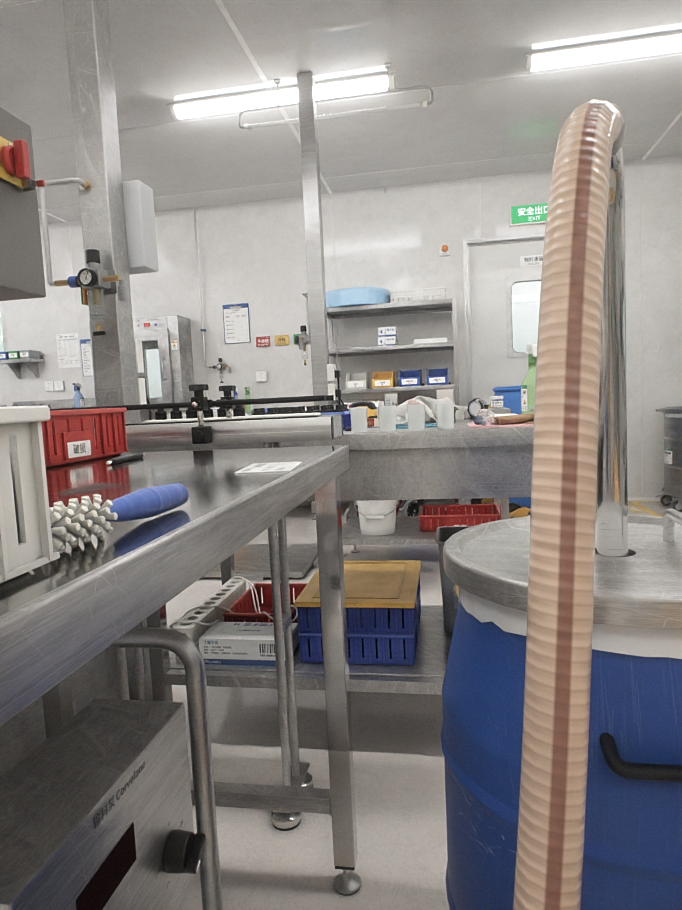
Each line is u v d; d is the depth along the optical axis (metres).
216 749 1.611
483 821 0.633
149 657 1.686
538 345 0.398
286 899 1.114
